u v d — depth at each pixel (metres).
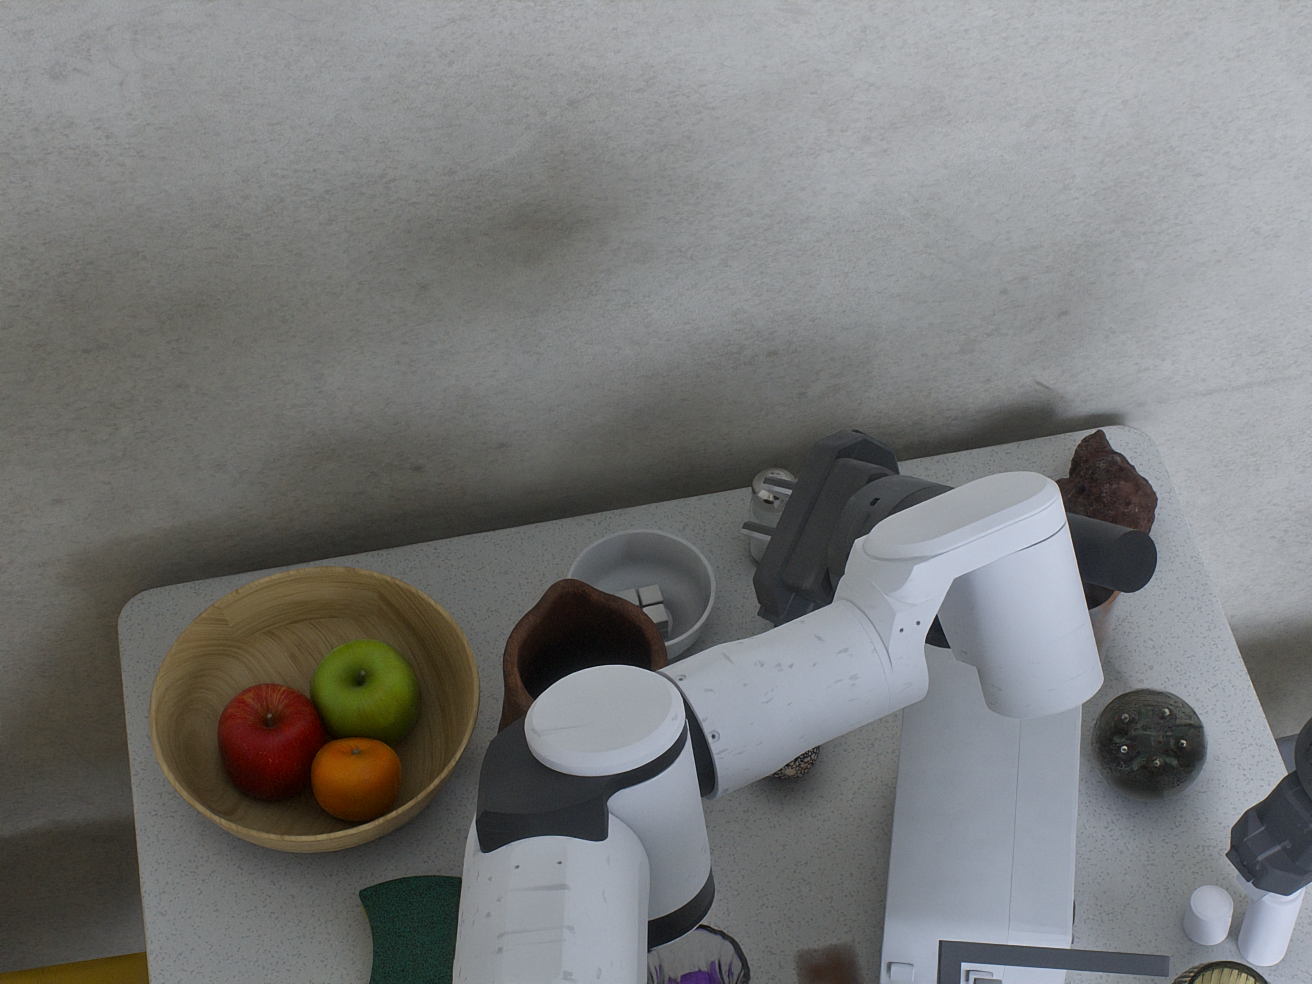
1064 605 1.432
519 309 1.909
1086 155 1.894
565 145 1.792
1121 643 1.983
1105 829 1.888
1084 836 1.886
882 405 2.070
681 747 1.314
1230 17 1.814
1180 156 1.913
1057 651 1.435
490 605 2.022
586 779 1.292
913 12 1.757
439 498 2.057
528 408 1.994
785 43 1.757
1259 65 1.856
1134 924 1.843
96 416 1.913
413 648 1.965
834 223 1.900
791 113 1.808
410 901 1.840
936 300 1.985
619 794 1.300
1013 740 1.664
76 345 1.853
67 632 2.100
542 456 2.041
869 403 2.065
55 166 1.722
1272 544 2.318
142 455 1.955
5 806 2.270
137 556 2.044
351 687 1.900
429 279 1.868
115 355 1.868
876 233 1.916
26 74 1.659
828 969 1.829
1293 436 2.201
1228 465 2.216
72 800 2.281
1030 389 2.088
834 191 1.875
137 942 2.480
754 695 1.370
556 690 1.336
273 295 1.851
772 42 1.754
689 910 1.356
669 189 1.843
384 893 1.845
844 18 1.750
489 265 1.868
